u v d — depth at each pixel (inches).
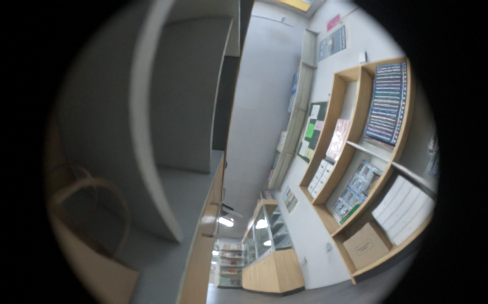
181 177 12.70
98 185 3.22
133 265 2.60
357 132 21.92
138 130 2.13
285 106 69.98
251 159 91.96
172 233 4.66
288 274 33.11
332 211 32.09
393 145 8.44
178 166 14.02
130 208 3.84
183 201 9.29
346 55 16.74
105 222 3.64
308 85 49.99
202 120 11.13
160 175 11.96
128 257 2.83
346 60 18.26
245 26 10.13
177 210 8.13
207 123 11.33
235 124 77.59
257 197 114.42
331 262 21.41
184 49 6.55
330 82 33.47
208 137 12.14
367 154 19.78
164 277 2.99
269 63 53.67
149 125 10.86
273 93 65.54
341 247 17.58
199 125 11.40
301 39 38.14
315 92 47.65
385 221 7.64
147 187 2.89
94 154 2.12
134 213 4.06
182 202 9.14
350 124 21.50
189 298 3.27
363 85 13.57
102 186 3.20
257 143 85.04
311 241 38.02
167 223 4.13
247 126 78.41
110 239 2.93
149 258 3.62
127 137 1.99
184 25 4.49
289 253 45.26
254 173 98.88
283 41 41.99
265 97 67.36
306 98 54.76
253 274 59.67
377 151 15.72
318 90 44.52
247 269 77.69
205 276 10.14
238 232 156.97
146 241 4.56
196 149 12.84
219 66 8.16
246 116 74.66
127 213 2.80
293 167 73.59
